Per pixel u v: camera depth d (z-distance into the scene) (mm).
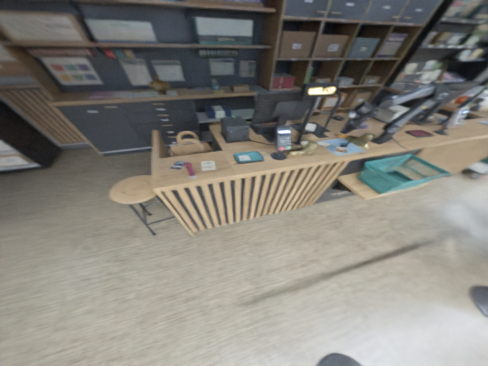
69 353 947
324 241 1500
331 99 2669
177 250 1405
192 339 1003
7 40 1418
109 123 1996
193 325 1050
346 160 1052
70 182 1982
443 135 1292
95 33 1470
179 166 912
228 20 1623
